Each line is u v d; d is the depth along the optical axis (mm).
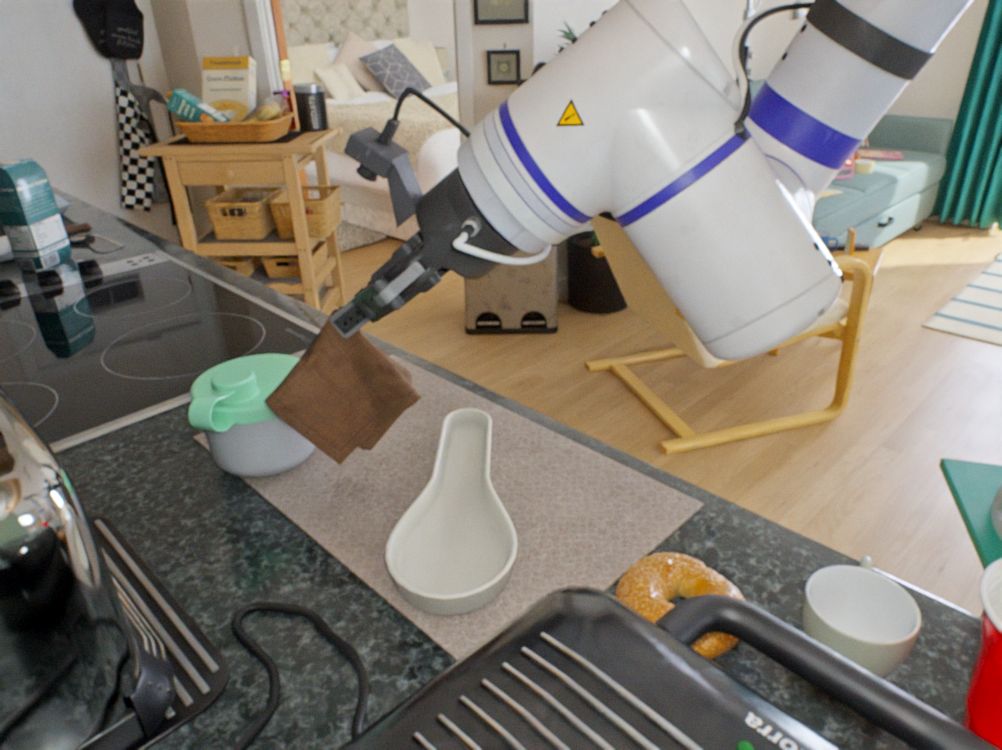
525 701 319
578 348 2990
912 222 4093
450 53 6258
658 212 444
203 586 546
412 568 545
